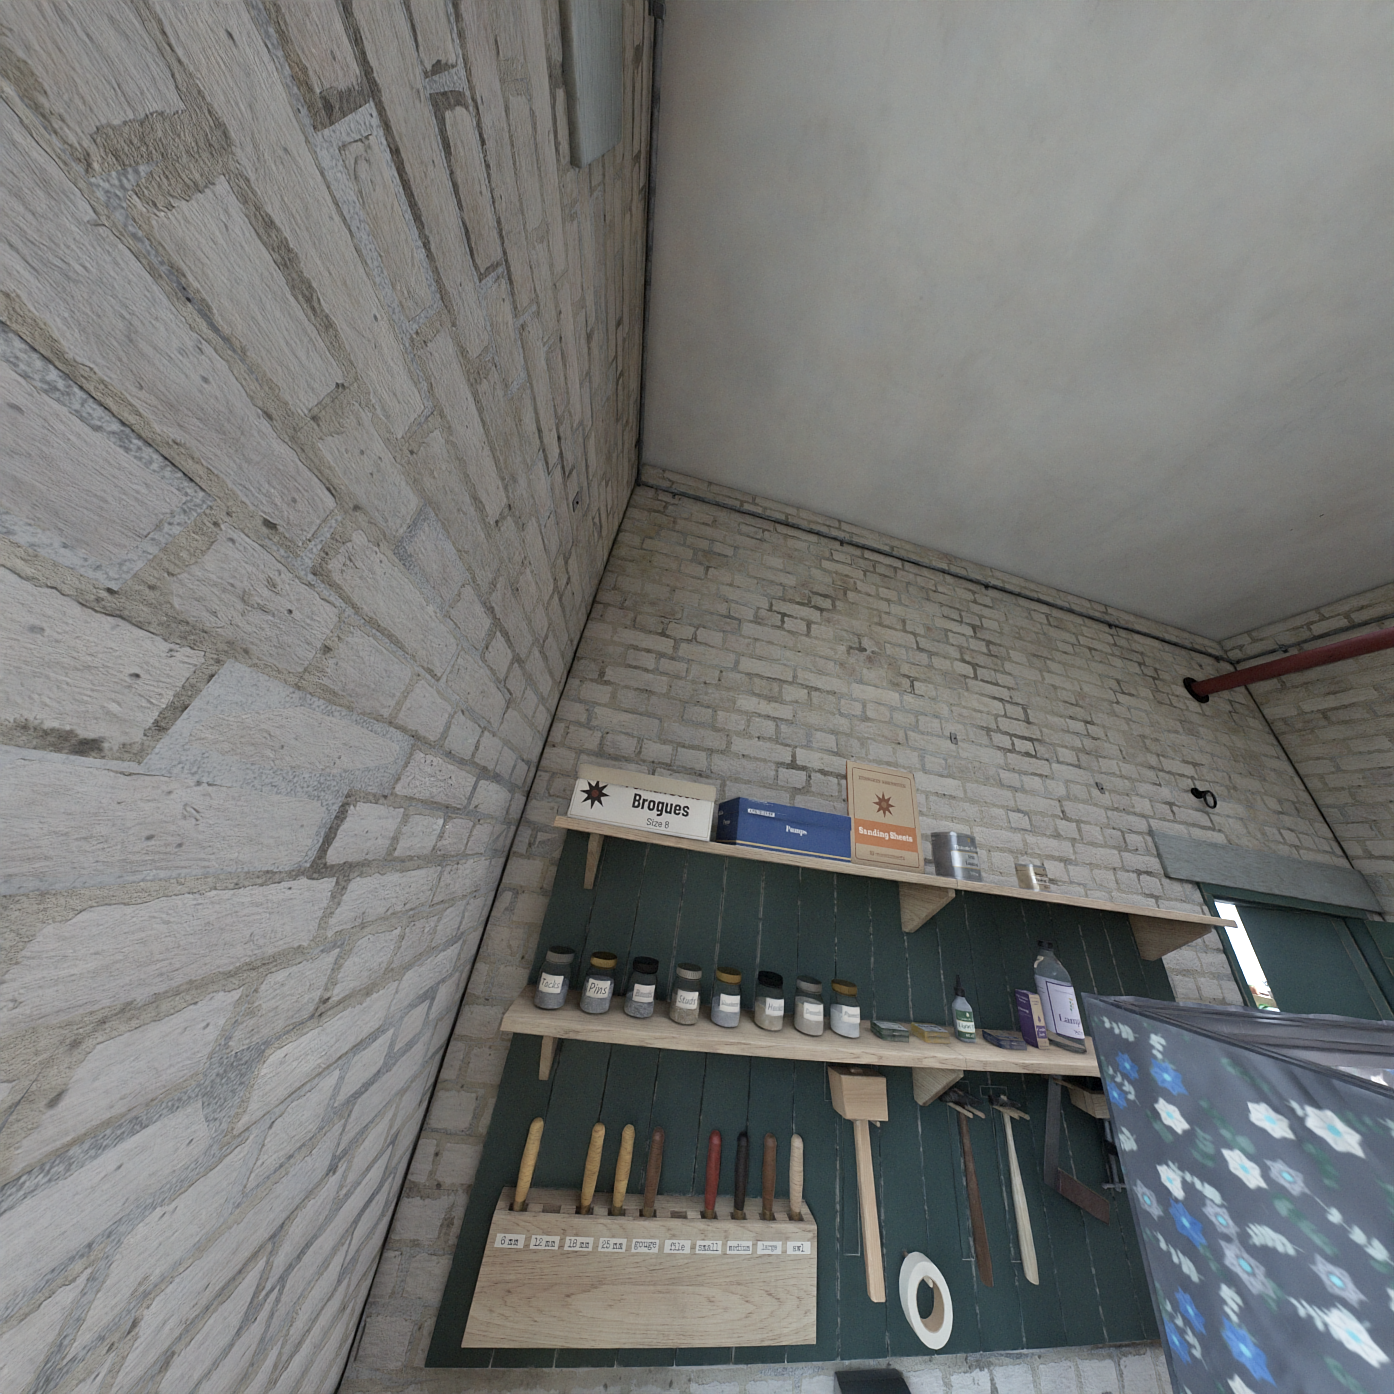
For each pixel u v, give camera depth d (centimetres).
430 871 51.9
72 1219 19.1
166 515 17.9
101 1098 19.3
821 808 107.2
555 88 40.1
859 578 153.1
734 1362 59.0
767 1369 60.8
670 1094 72.5
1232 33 59.5
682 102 75.4
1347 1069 46.9
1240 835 137.3
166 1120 23.1
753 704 117.2
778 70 70.4
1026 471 134.1
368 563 30.7
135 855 19.3
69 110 12.5
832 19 64.8
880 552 160.6
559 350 56.9
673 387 128.0
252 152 17.6
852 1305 64.5
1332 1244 24.8
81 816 17.0
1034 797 124.4
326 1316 45.5
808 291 100.1
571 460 72.9
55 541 14.7
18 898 15.4
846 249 91.7
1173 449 118.9
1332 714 155.3
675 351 118.0
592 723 104.5
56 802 16.1
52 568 14.7
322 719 29.8
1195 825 134.6
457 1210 61.7
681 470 157.2
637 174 71.7
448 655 45.7
